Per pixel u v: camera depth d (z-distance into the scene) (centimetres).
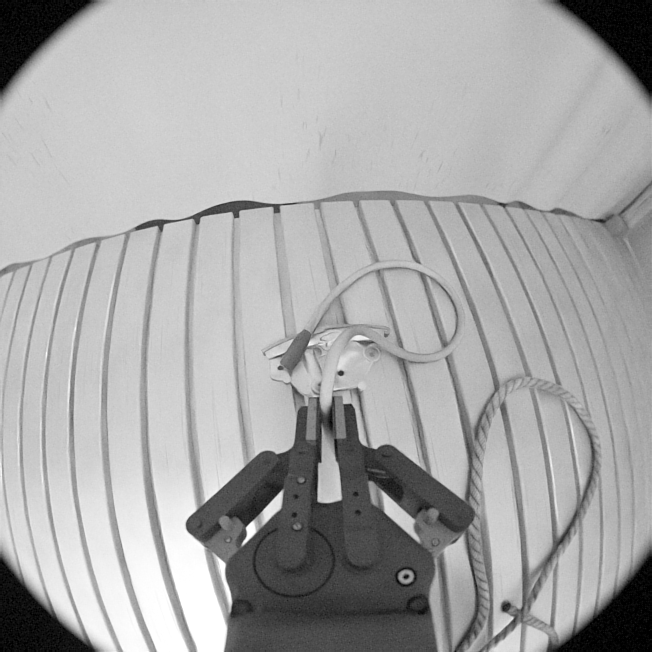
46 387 20.7
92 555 14.5
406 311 26.3
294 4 11.0
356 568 7.6
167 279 25.9
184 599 14.5
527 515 18.9
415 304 26.6
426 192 32.6
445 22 12.8
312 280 26.8
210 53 14.1
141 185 23.7
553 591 15.2
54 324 23.4
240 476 11.9
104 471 18.3
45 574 11.7
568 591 14.4
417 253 29.3
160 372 22.3
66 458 17.9
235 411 21.7
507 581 16.1
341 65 16.7
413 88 19.6
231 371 22.9
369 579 7.4
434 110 21.7
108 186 21.8
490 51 14.3
